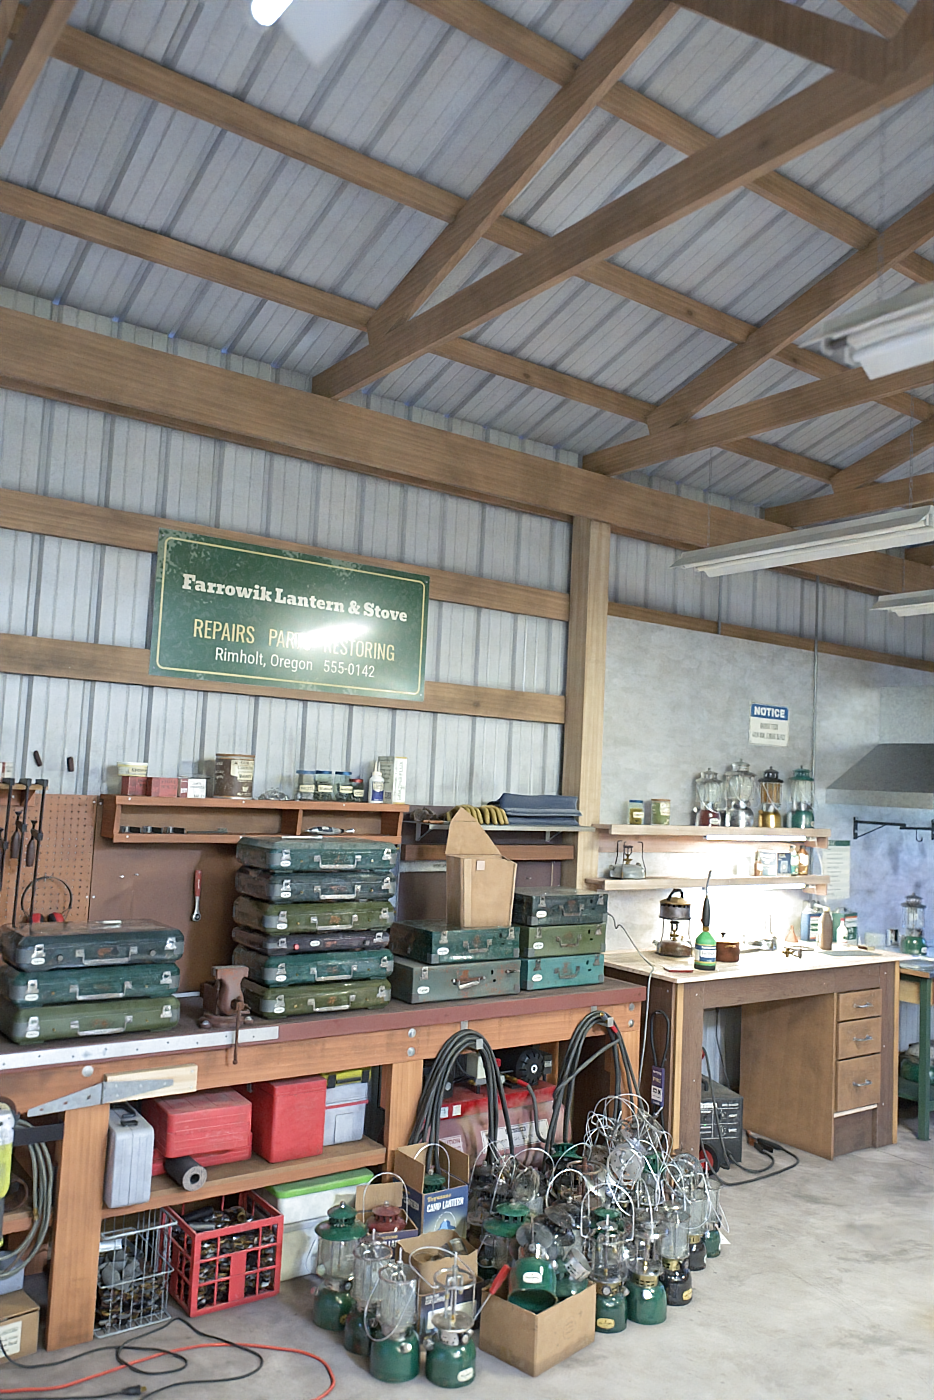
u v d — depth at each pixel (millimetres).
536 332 4674
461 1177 3979
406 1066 4091
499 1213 3716
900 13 3385
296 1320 3557
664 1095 4755
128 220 3766
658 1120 4771
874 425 5797
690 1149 4782
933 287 2244
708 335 4849
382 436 4674
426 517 5057
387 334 4177
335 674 4693
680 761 5796
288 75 3322
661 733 5718
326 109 3456
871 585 6786
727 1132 5239
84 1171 3378
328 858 3963
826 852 6516
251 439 4501
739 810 5861
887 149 3954
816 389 4441
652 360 4966
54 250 3847
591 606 5416
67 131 3397
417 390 4958
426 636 4983
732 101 3652
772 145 2680
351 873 4041
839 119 2521
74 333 3909
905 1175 5215
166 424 4288
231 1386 3159
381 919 4087
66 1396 3070
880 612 7206
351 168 3598
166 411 4103
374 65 3331
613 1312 3578
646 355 4924
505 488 5068
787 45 2667
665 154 3828
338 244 4012
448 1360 3213
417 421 5047
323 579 4675
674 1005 4773
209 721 4386
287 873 3885
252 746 4509
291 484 4646
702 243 4283
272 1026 3740
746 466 6020
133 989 3517
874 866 6805
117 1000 3510
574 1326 3434
